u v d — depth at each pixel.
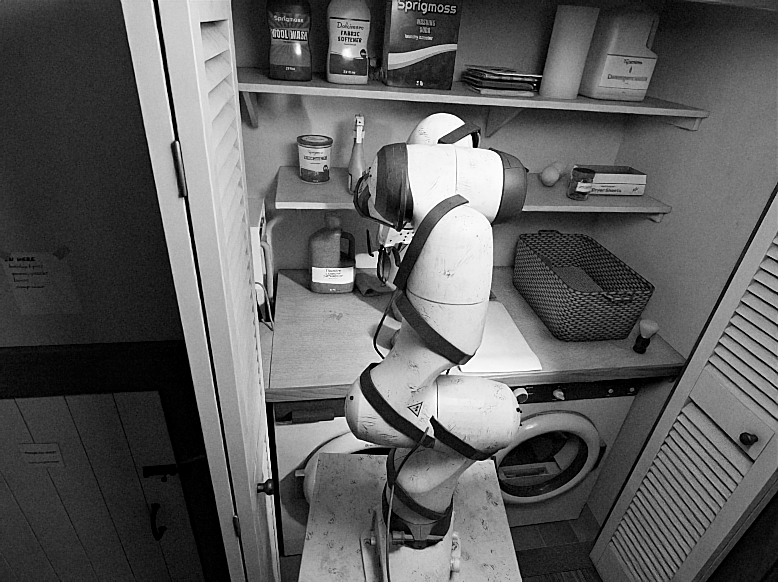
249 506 0.809
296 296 1.608
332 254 1.558
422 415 0.621
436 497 0.700
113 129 0.719
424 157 0.592
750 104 1.237
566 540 1.858
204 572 1.339
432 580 0.720
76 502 1.093
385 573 0.731
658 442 1.426
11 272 0.805
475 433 0.628
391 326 1.495
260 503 0.976
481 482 0.970
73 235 0.792
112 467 1.056
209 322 0.605
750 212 1.245
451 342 0.577
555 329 1.496
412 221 0.606
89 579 1.251
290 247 1.735
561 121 1.665
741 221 1.271
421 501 0.700
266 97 1.457
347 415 0.650
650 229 1.607
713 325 1.224
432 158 0.591
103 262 0.825
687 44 1.434
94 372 0.913
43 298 0.840
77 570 1.223
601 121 1.691
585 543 1.853
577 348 1.469
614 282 1.622
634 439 1.710
